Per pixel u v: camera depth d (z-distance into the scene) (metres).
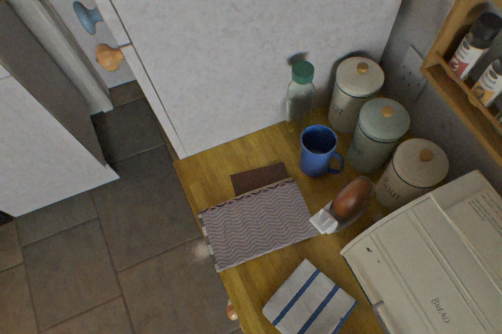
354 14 0.566
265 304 0.584
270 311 0.577
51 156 1.311
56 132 1.224
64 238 1.558
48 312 1.429
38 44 1.356
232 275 0.605
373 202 0.675
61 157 1.339
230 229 0.632
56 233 1.569
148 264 1.528
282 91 0.656
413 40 0.630
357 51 0.655
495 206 0.486
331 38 0.590
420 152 0.544
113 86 1.898
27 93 1.048
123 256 1.537
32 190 1.424
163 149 1.767
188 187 0.670
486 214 0.480
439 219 0.481
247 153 0.707
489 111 0.476
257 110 0.671
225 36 0.486
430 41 0.594
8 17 1.161
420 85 0.651
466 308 0.446
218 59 0.517
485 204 0.487
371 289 0.555
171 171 1.718
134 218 1.611
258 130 0.731
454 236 0.471
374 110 0.592
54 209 1.611
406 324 0.504
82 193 1.650
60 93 1.351
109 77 1.838
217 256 0.611
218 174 0.684
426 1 0.566
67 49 1.462
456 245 0.467
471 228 0.471
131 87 1.918
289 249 0.629
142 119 1.836
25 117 1.116
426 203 0.490
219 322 1.443
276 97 0.663
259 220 0.639
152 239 1.574
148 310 1.450
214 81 0.552
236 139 0.719
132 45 0.436
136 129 1.809
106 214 1.612
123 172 1.704
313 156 0.608
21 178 1.338
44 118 1.151
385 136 0.576
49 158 1.315
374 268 0.532
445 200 0.488
